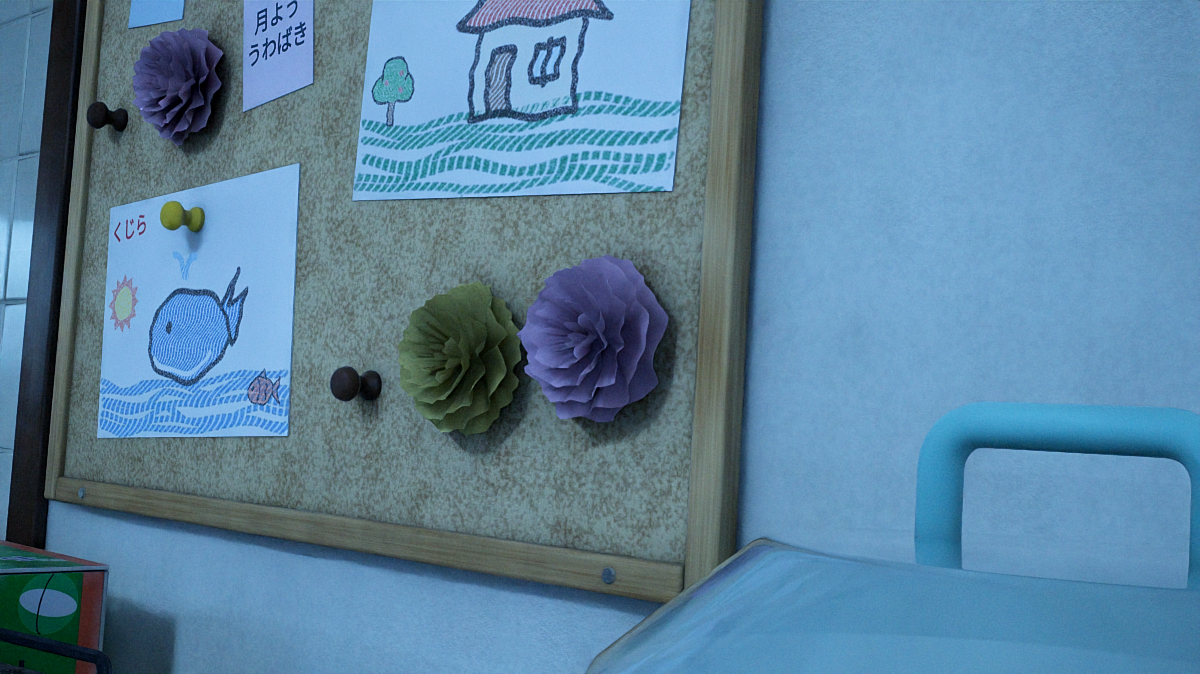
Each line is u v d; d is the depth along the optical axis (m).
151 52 0.896
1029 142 0.520
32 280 1.055
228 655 0.850
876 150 0.565
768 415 0.590
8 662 0.802
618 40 0.653
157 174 0.940
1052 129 0.514
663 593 0.597
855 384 0.562
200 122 0.892
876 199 0.563
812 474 0.572
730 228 0.591
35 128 1.104
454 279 0.720
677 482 0.605
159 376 0.912
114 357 0.956
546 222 0.677
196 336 0.885
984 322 0.525
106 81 1.003
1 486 1.086
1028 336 0.513
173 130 0.901
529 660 0.674
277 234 0.833
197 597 0.880
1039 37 0.521
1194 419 0.312
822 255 0.579
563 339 0.620
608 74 0.656
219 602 0.862
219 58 0.884
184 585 0.892
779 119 0.600
